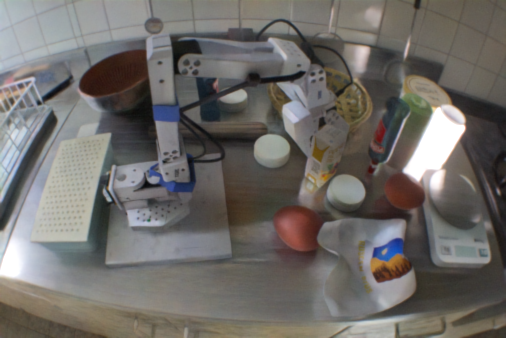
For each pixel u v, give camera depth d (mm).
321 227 393
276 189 491
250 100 620
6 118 454
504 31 433
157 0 553
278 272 414
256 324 391
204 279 410
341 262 375
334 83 632
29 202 486
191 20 602
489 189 493
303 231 387
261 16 586
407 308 371
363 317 371
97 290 397
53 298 519
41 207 417
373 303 376
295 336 546
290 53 285
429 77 634
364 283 396
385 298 379
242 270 416
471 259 380
